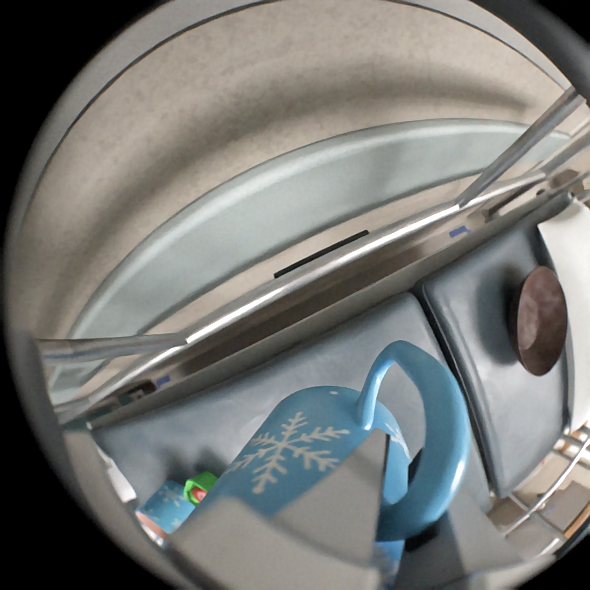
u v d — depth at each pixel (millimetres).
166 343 120
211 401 214
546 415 241
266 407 219
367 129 146
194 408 209
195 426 203
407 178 236
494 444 231
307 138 135
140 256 117
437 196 445
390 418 99
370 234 175
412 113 145
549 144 259
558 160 178
